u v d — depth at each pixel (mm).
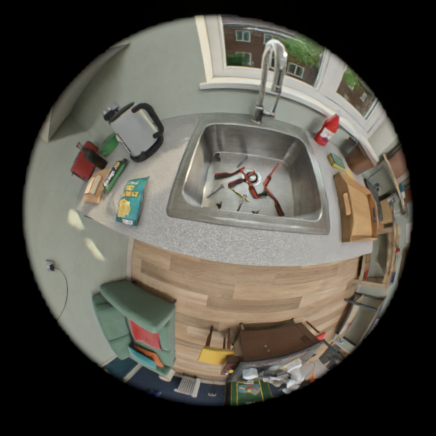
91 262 531
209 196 480
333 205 253
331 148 318
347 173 262
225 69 241
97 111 215
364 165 176
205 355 417
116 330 332
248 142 449
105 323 273
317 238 237
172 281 1059
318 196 275
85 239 505
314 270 924
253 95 289
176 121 419
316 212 279
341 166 257
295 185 426
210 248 262
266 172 488
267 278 990
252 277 1012
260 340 510
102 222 314
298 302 837
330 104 194
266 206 447
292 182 453
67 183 286
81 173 336
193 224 280
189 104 369
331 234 232
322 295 784
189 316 923
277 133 359
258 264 241
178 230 279
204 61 152
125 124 204
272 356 267
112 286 646
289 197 448
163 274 1086
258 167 498
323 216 248
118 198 331
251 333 636
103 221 315
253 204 454
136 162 365
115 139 423
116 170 329
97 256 624
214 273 1059
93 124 291
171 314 701
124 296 615
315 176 288
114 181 345
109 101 203
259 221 266
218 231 271
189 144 351
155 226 288
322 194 265
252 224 264
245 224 265
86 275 423
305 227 248
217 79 264
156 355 362
